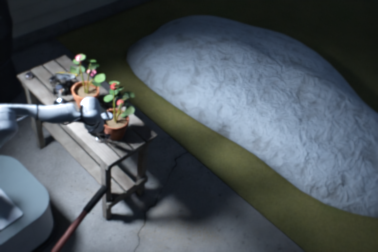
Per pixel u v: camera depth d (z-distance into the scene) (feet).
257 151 8.926
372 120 8.909
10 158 6.871
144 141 6.492
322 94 9.159
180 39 10.176
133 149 6.307
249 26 11.564
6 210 6.175
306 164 8.442
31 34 10.292
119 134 6.185
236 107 9.169
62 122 4.902
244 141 9.038
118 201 7.112
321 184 8.310
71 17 10.914
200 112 9.376
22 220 6.134
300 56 10.319
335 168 8.369
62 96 6.838
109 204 6.926
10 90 8.954
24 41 10.264
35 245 6.623
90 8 11.226
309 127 8.772
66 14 10.753
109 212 7.264
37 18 10.183
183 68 9.677
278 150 8.685
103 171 6.332
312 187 8.360
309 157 8.479
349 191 8.238
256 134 8.931
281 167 8.637
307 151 8.528
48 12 10.287
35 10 9.989
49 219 6.654
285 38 11.222
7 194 6.399
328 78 9.622
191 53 9.828
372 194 8.214
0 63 7.932
